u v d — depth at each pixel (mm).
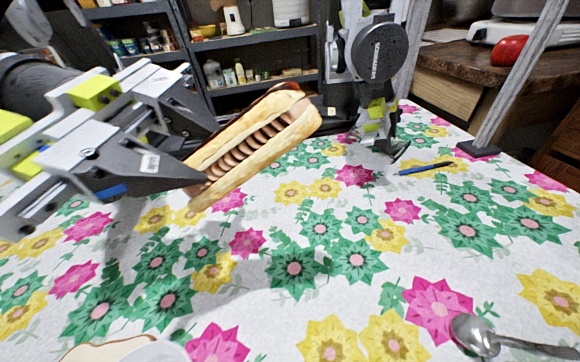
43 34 217
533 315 257
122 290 331
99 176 136
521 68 386
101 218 459
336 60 544
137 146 156
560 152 579
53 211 133
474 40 790
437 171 463
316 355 246
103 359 255
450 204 391
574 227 335
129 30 2053
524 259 306
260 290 309
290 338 261
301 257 342
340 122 588
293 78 2147
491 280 289
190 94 197
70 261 383
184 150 580
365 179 467
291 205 431
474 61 694
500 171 443
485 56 720
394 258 325
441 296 280
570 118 549
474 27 809
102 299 324
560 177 573
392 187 440
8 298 342
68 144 135
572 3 593
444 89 788
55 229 448
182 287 324
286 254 349
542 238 326
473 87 683
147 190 159
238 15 1878
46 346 284
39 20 214
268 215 417
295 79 2157
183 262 357
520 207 372
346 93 602
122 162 143
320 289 302
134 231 421
